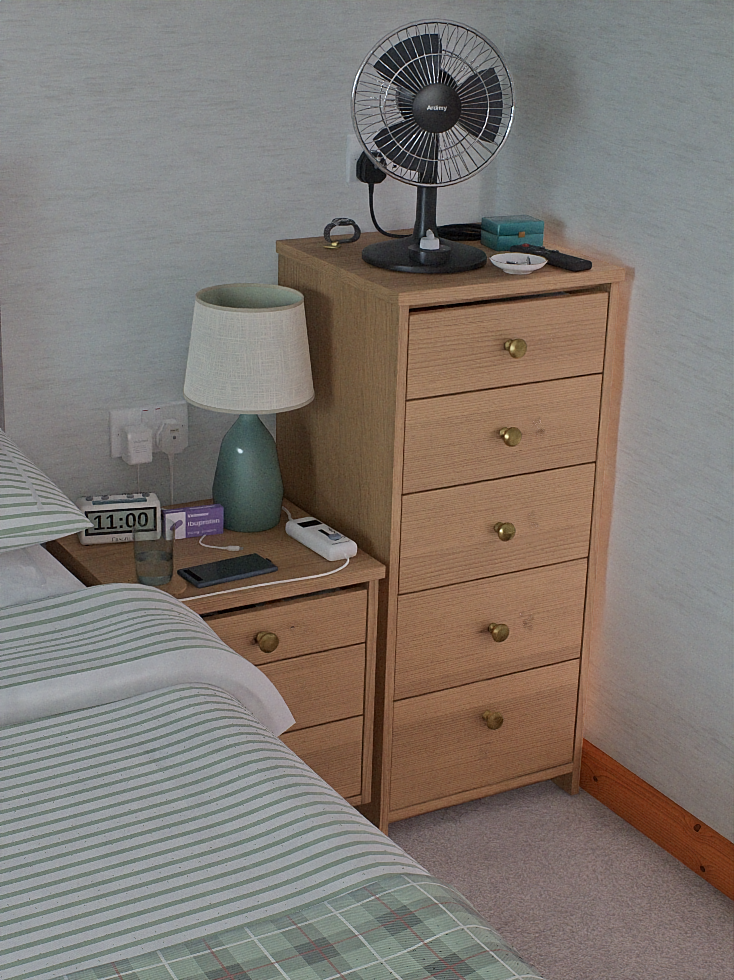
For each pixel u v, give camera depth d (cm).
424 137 292.2
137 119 296.4
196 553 295.7
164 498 321.4
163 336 311.2
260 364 290.3
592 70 306.2
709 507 296.2
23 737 219.6
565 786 335.9
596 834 321.9
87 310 302.5
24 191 290.5
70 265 298.5
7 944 178.8
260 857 195.2
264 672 288.8
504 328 293.5
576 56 309.5
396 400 286.9
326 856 194.8
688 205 289.7
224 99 303.1
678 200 291.7
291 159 313.0
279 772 211.7
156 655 229.9
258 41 302.9
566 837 320.6
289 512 313.1
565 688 325.7
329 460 309.7
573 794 335.0
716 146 281.9
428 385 289.4
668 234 295.1
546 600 316.7
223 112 303.8
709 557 298.0
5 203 289.5
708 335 290.1
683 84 286.5
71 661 228.4
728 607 295.7
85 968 175.4
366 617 296.1
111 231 300.3
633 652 320.2
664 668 313.0
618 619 322.7
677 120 289.1
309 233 319.4
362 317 292.4
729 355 286.4
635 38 295.2
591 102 307.7
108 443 312.3
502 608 312.1
